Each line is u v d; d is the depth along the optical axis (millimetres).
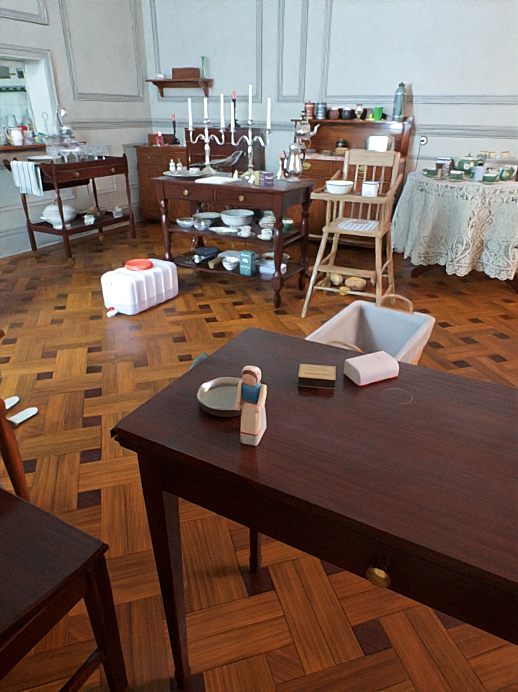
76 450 1800
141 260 3084
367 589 1290
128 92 4948
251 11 4368
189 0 4597
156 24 4851
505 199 2935
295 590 1285
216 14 4529
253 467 637
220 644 1153
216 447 674
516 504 582
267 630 1185
